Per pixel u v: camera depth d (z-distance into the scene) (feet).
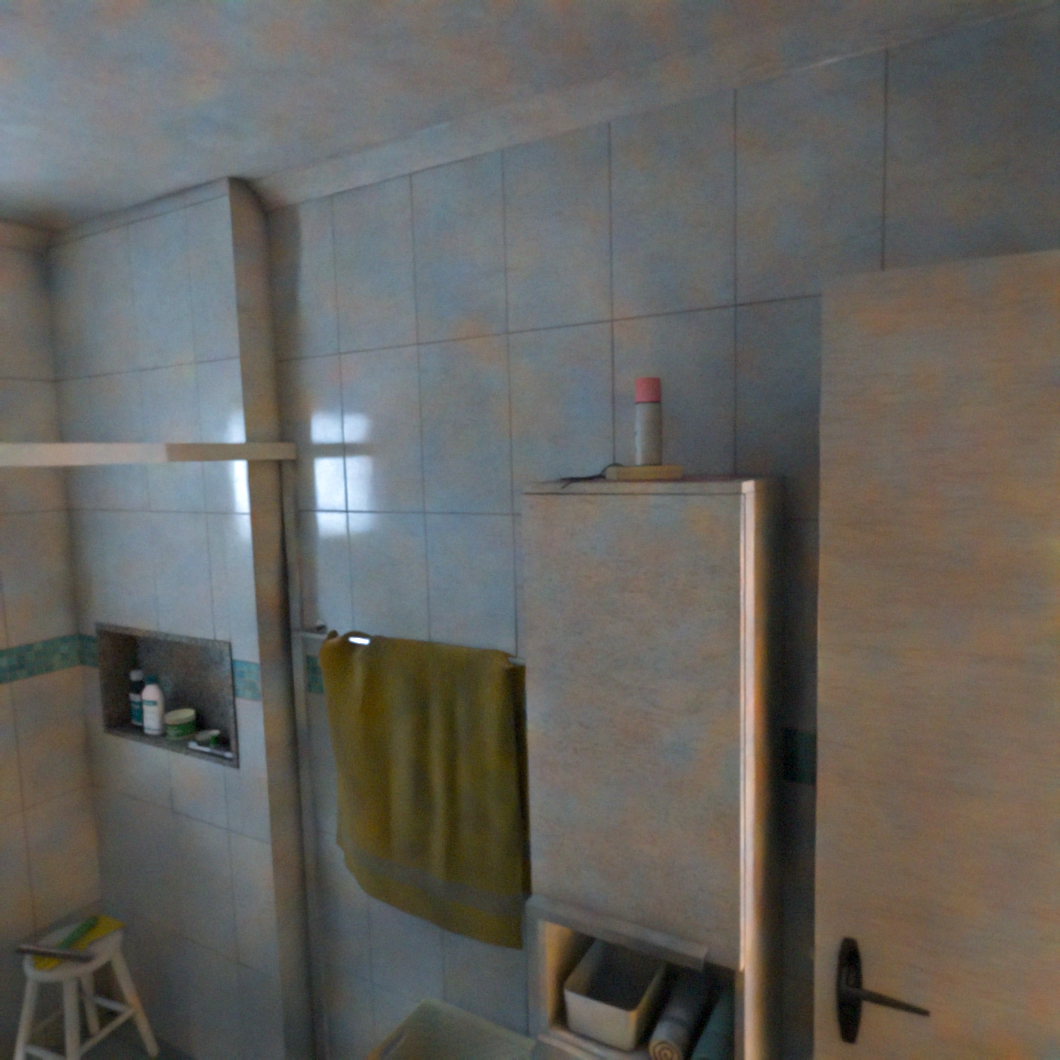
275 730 6.938
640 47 4.523
